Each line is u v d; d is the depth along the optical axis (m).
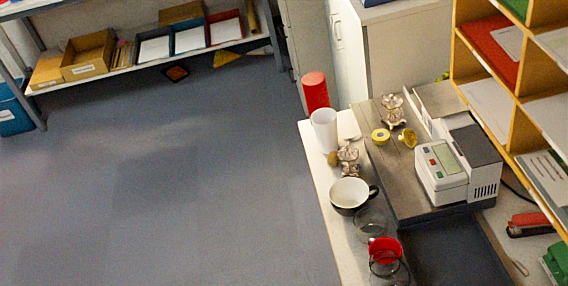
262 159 2.871
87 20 3.767
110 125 3.409
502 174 1.476
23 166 3.254
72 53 3.589
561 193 0.862
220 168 2.882
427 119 1.535
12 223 2.873
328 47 2.700
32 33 3.701
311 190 2.624
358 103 1.748
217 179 2.820
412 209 1.368
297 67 2.756
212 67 3.709
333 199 1.486
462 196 1.327
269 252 2.383
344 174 1.570
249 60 3.683
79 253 2.607
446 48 1.784
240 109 3.262
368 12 1.683
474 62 1.132
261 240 2.445
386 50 1.750
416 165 1.426
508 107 1.052
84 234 2.701
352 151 1.521
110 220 2.742
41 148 3.364
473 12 1.045
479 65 1.139
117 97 3.654
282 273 2.284
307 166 2.760
